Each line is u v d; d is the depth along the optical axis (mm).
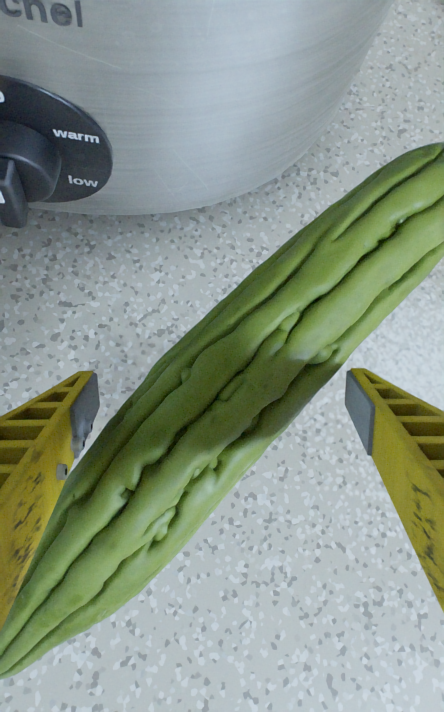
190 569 228
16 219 205
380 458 122
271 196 291
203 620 223
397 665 230
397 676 229
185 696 215
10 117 190
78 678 211
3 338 246
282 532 238
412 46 338
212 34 166
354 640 230
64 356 247
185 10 157
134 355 252
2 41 163
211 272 272
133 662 215
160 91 183
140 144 206
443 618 238
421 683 229
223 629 223
